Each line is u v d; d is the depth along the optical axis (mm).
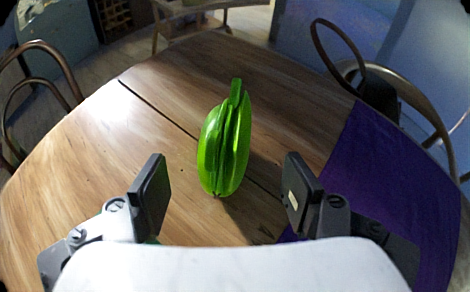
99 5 1519
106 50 1818
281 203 202
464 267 121
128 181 202
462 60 675
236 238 180
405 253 51
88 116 252
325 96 307
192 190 203
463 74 744
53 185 184
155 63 332
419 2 710
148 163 94
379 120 290
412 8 813
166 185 109
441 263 146
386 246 57
